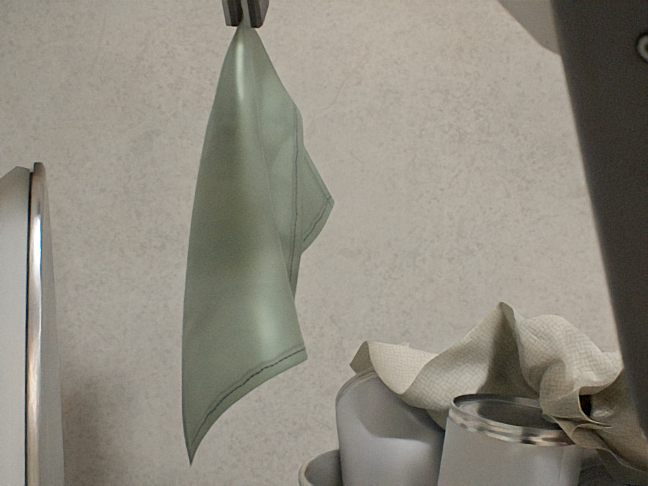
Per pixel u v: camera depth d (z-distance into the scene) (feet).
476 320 3.989
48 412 3.143
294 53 3.973
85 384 4.060
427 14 3.946
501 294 3.981
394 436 3.251
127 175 4.018
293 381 4.027
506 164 3.959
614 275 1.315
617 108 1.264
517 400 3.147
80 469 4.076
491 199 3.967
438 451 3.242
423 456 3.219
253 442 4.044
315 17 3.964
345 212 3.991
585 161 1.323
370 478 3.214
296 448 4.038
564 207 3.957
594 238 3.958
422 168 3.972
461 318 3.991
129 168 4.017
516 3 1.442
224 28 3.979
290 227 2.859
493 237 3.973
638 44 1.228
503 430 2.905
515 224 3.967
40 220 3.098
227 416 4.043
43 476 3.058
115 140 4.014
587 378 2.960
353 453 3.289
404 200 3.980
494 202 3.967
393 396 3.318
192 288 2.693
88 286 4.043
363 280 4.000
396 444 3.238
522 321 2.989
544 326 2.967
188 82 3.994
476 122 3.956
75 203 4.031
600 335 3.972
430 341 3.999
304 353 2.619
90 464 4.073
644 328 1.299
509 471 2.905
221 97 2.696
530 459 2.902
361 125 3.974
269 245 2.632
